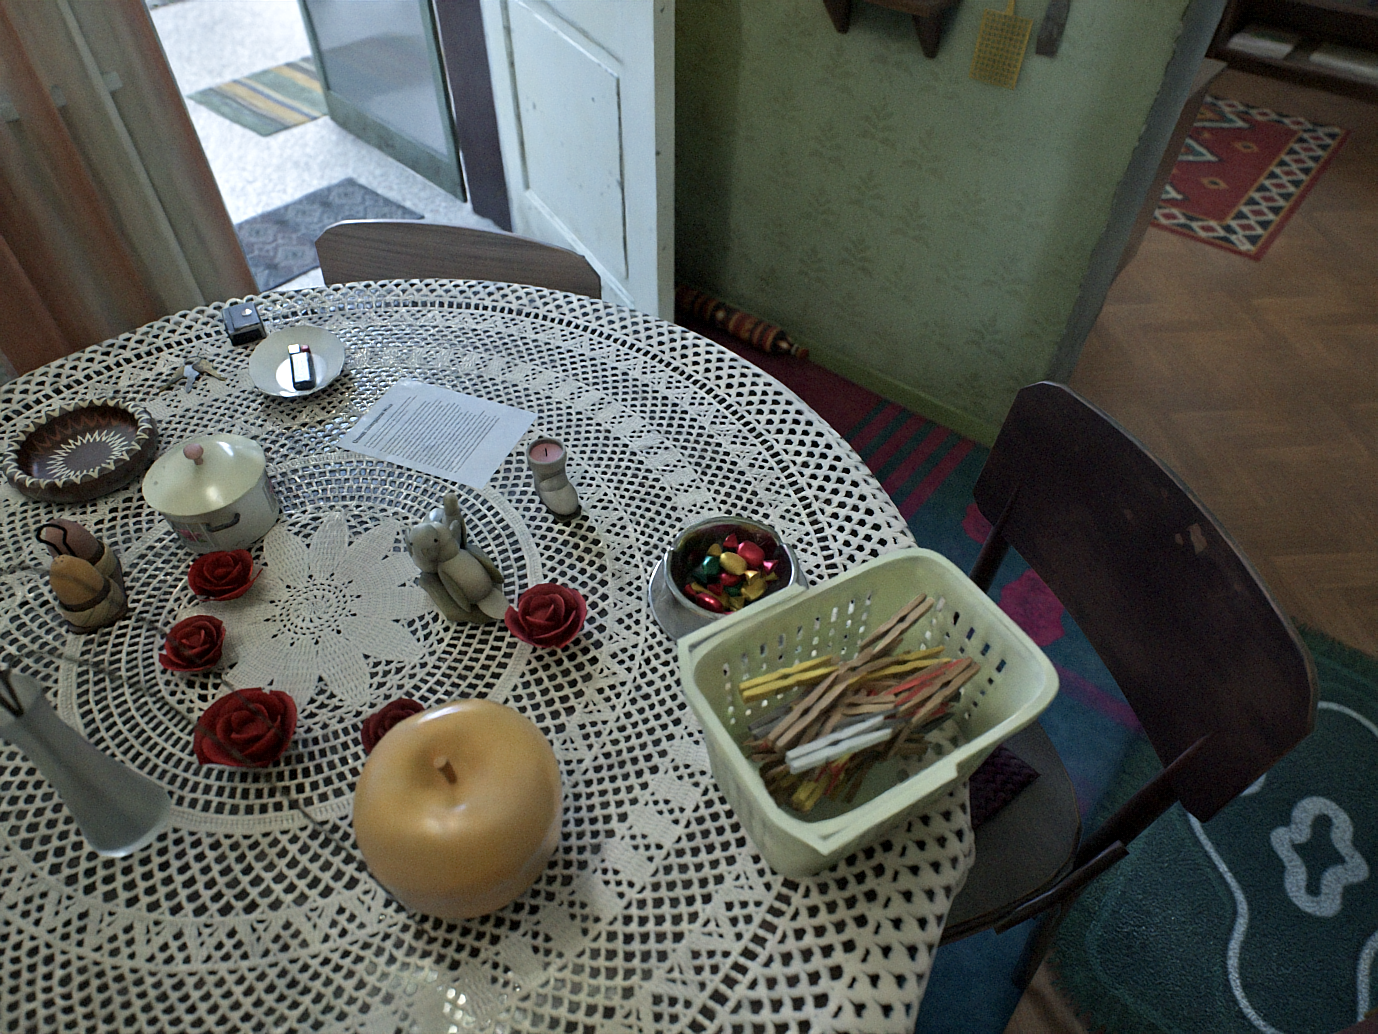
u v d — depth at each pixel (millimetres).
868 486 893
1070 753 1528
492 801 547
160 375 1023
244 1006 575
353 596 804
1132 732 1557
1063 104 1558
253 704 696
